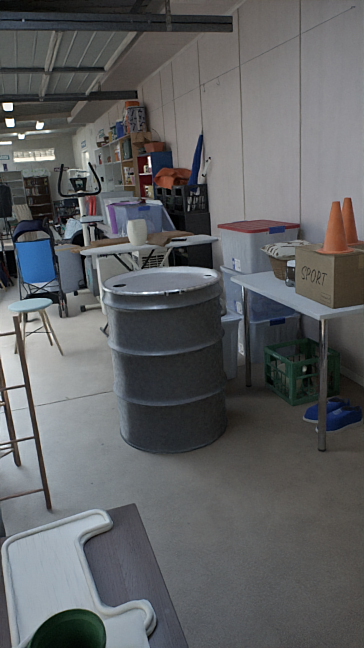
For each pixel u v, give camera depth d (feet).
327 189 10.431
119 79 21.654
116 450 8.568
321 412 7.871
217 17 11.325
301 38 10.479
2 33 11.201
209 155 16.411
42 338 15.051
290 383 9.574
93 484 7.661
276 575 5.705
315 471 7.574
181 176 18.292
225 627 5.105
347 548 6.025
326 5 9.537
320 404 7.842
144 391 8.096
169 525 6.645
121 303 7.789
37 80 16.582
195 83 16.604
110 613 3.554
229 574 5.769
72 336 15.029
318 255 7.564
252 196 13.848
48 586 3.864
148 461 8.168
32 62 13.993
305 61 10.471
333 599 5.337
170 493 7.309
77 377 11.871
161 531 6.545
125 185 25.372
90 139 40.279
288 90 11.267
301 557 5.939
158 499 7.194
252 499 7.042
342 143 9.723
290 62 11.014
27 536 4.427
